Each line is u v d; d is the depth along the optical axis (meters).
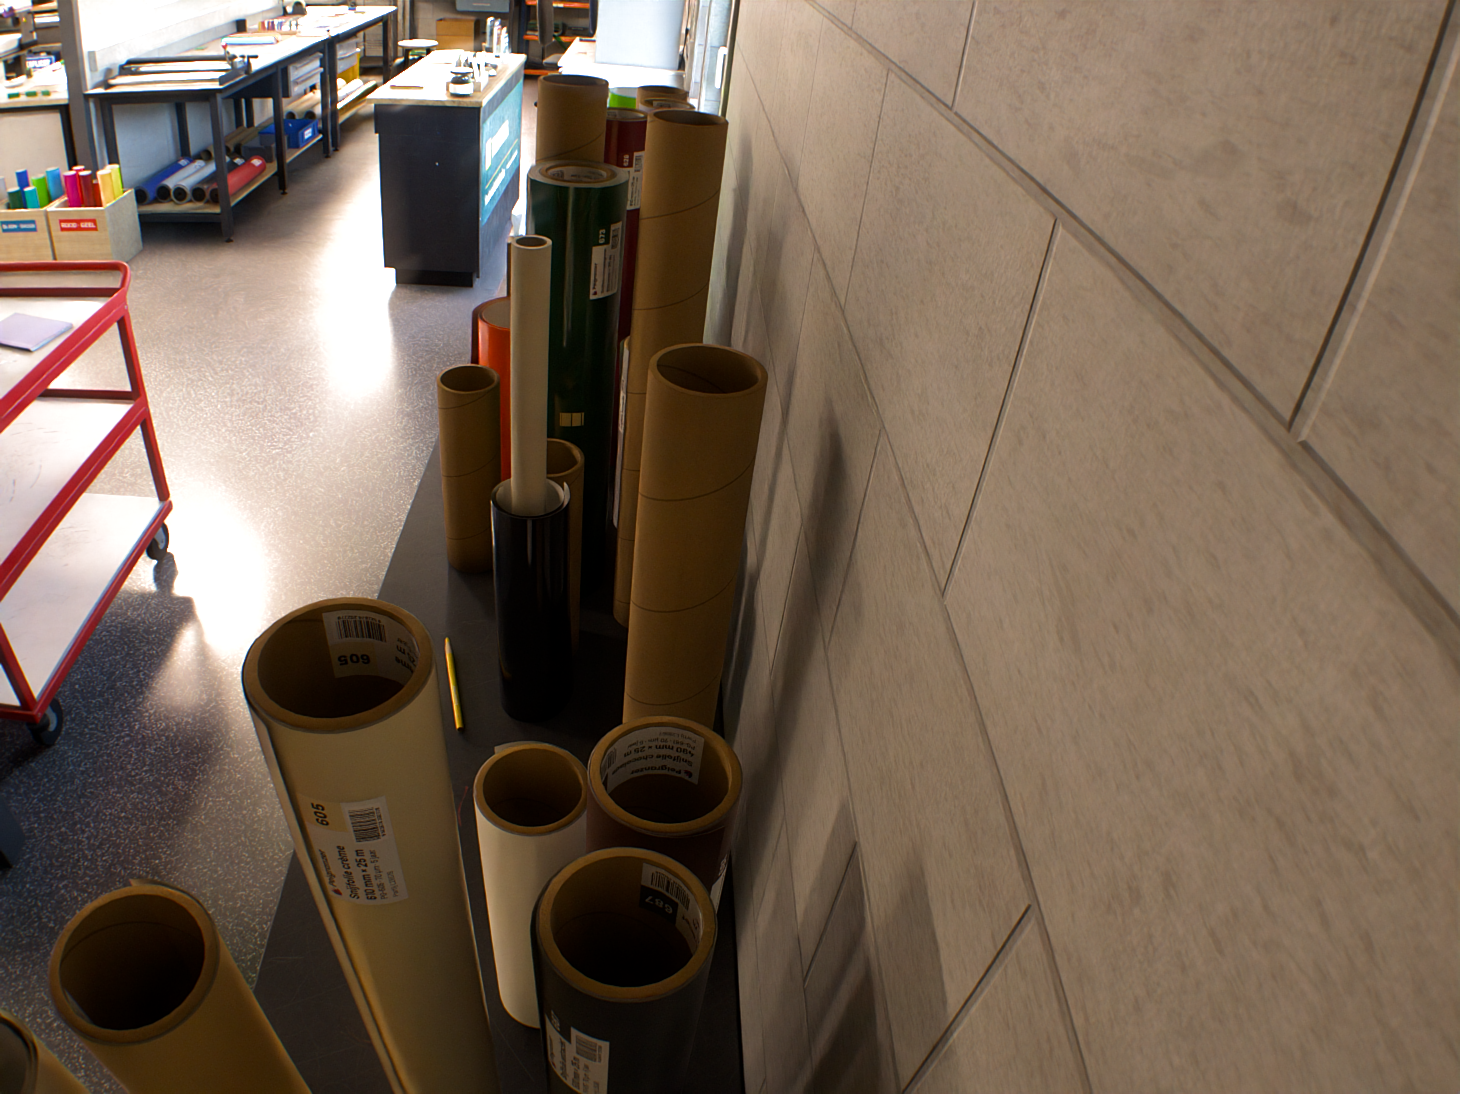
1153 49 0.246
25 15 5.930
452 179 4.237
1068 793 0.284
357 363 3.855
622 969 0.556
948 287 0.435
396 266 4.480
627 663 0.850
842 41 0.715
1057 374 0.314
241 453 3.236
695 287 1.054
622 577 1.309
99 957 0.410
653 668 0.814
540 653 1.122
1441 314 0.144
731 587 0.785
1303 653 0.181
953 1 0.434
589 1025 0.438
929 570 0.442
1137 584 0.254
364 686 0.481
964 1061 0.338
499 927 0.767
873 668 0.528
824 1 0.807
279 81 5.141
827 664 0.646
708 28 2.839
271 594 2.678
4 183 4.305
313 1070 0.792
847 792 0.563
